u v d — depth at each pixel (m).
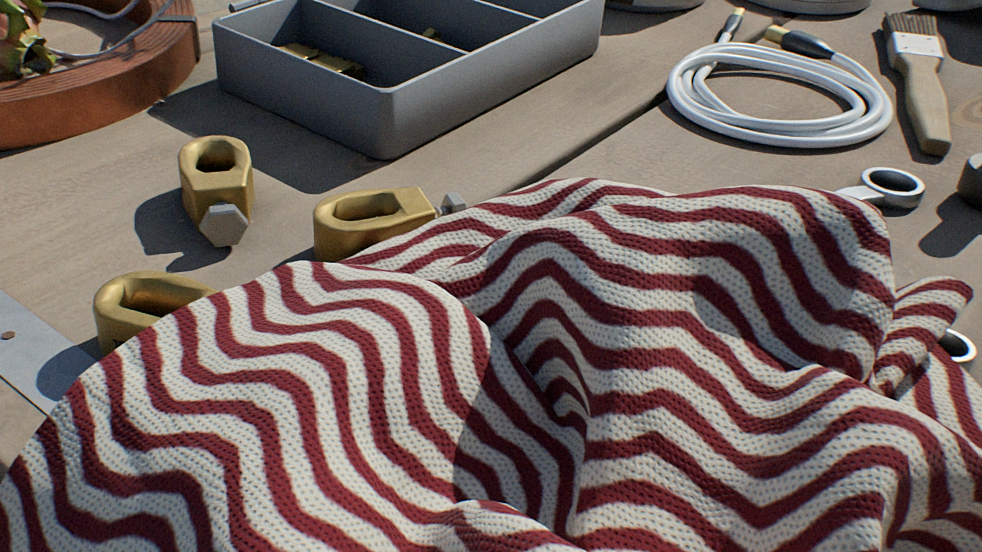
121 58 0.500
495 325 0.323
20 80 0.473
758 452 0.267
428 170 0.461
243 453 0.266
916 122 0.502
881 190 0.440
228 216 0.389
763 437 0.270
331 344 0.296
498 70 0.509
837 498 0.236
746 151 0.486
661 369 0.281
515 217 0.370
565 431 0.310
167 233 0.408
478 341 0.306
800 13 0.655
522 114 0.516
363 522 0.260
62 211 0.420
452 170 0.462
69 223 0.412
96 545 0.275
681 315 0.292
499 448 0.301
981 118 0.524
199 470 0.267
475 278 0.325
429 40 0.501
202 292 0.337
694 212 0.302
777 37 0.594
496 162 0.470
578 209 0.361
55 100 0.464
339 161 0.466
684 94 0.527
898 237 0.422
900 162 0.480
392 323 0.303
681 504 0.270
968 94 0.550
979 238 0.423
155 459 0.278
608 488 0.269
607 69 0.570
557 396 0.316
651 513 0.269
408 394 0.290
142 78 0.499
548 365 0.317
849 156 0.484
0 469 0.300
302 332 0.305
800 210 0.302
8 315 0.358
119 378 0.303
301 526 0.250
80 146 0.470
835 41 0.615
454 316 0.309
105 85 0.480
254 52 0.493
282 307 0.326
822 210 0.303
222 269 0.387
